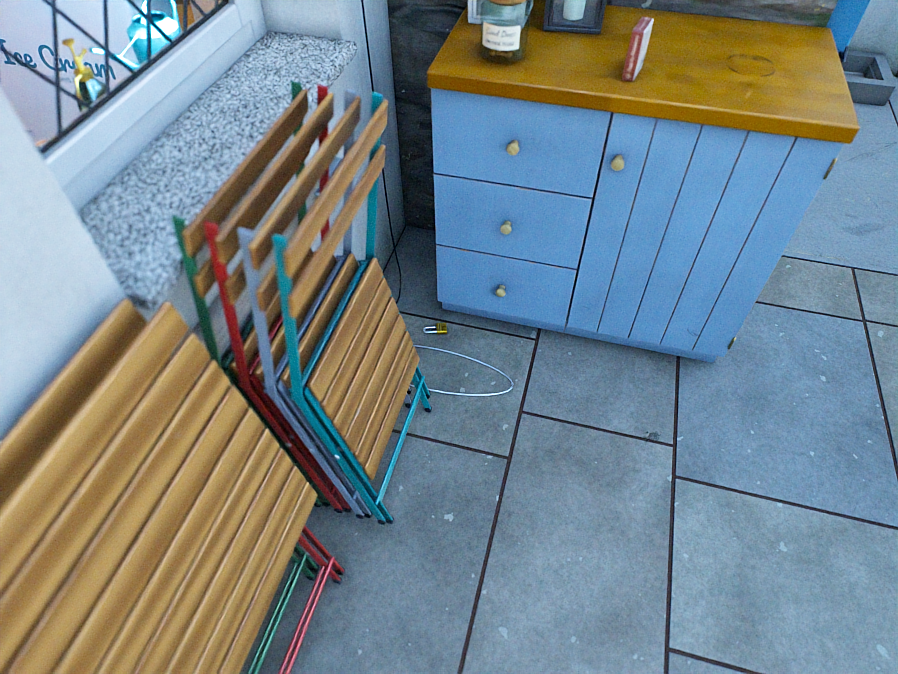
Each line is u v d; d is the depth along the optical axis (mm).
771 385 1862
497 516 1601
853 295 2104
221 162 1156
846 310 2059
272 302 1286
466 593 1471
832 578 1490
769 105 1245
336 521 1590
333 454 1310
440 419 1789
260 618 1130
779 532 1565
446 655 1384
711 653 1384
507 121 1411
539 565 1514
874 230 2324
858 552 1531
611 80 1315
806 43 1422
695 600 1458
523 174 1509
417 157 2096
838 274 2171
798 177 1326
